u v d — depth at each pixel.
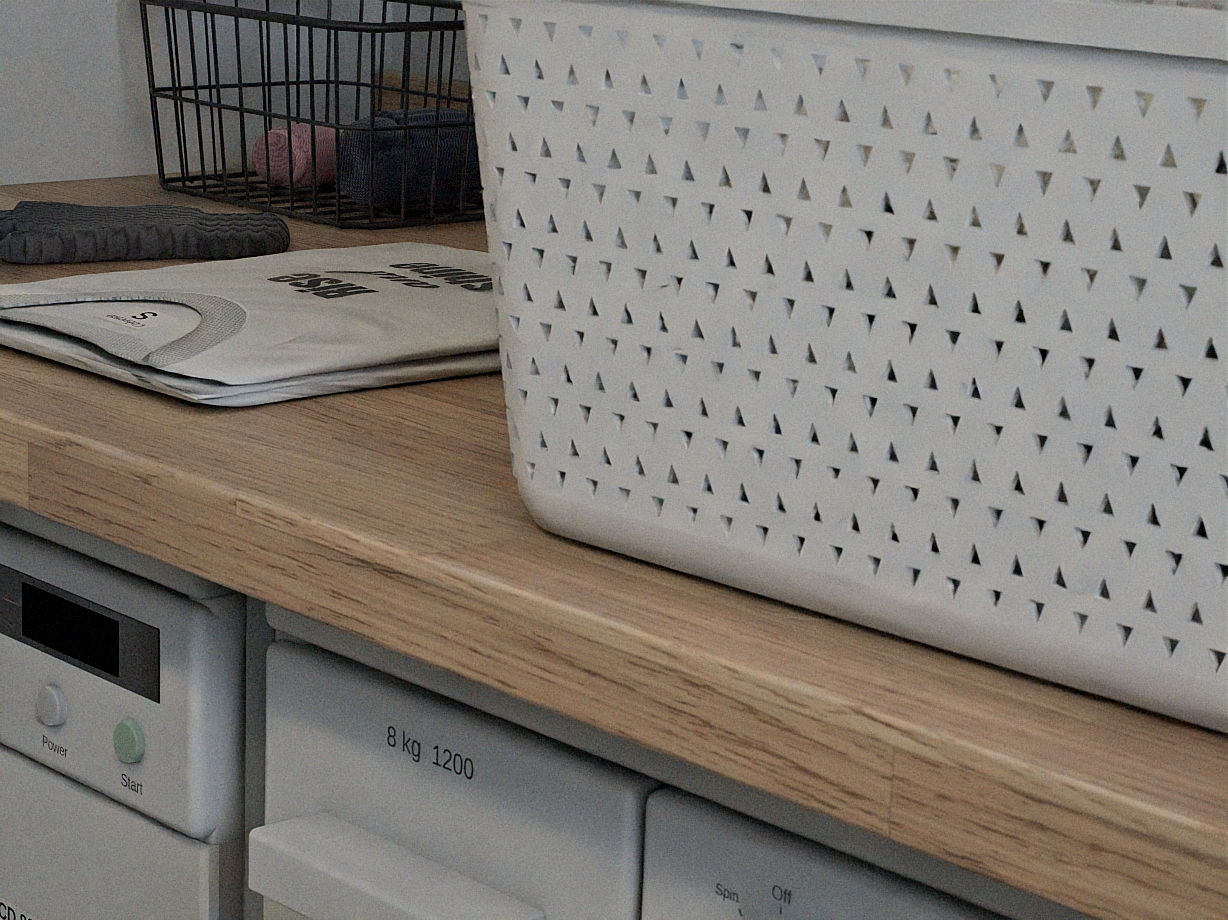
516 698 1.011
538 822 1.007
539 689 0.925
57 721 1.234
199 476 1.058
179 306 1.287
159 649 1.174
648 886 0.968
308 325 1.245
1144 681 0.808
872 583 0.875
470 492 1.049
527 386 0.970
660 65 0.889
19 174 1.793
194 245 1.525
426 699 1.054
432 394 1.215
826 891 0.905
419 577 0.964
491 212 0.967
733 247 0.885
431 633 0.963
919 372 0.842
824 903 0.906
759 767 0.854
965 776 0.793
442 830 1.048
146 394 1.195
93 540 1.205
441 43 1.637
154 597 1.175
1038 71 0.786
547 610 0.917
